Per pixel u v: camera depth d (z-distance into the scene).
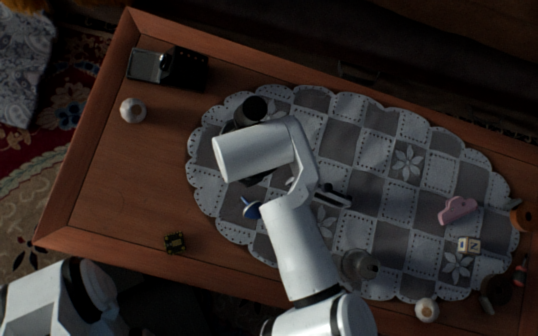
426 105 1.699
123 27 1.070
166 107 1.059
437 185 1.169
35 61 1.463
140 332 1.155
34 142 1.448
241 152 0.581
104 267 1.253
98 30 1.555
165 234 1.009
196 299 1.310
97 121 1.020
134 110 1.002
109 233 0.984
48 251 1.401
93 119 1.019
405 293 1.103
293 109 1.121
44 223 0.960
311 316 0.524
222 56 1.110
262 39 1.436
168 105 1.061
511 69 1.438
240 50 1.122
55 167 1.448
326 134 1.129
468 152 1.203
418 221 1.143
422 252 1.125
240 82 1.108
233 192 1.053
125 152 1.022
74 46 1.528
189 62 1.086
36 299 0.808
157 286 1.294
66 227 0.968
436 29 1.406
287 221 0.569
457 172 1.188
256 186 1.071
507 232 1.191
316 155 1.114
